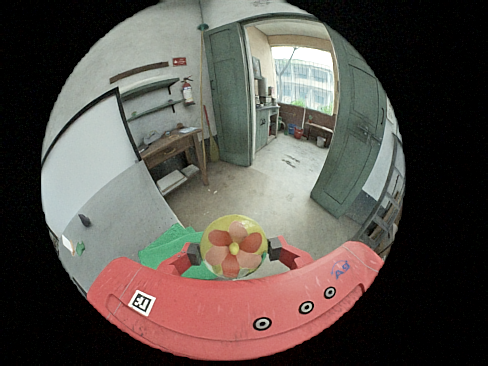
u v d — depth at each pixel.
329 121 1.815
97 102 0.266
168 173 1.444
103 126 0.383
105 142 0.435
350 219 0.688
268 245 0.085
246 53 0.737
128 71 0.498
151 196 0.391
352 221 0.654
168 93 0.983
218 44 0.710
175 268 0.062
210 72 1.034
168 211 0.331
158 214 0.323
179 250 0.218
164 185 1.175
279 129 2.946
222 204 1.242
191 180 1.623
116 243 0.222
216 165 1.845
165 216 0.317
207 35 0.627
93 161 0.396
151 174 1.259
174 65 0.817
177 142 0.973
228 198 1.298
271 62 1.922
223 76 1.014
